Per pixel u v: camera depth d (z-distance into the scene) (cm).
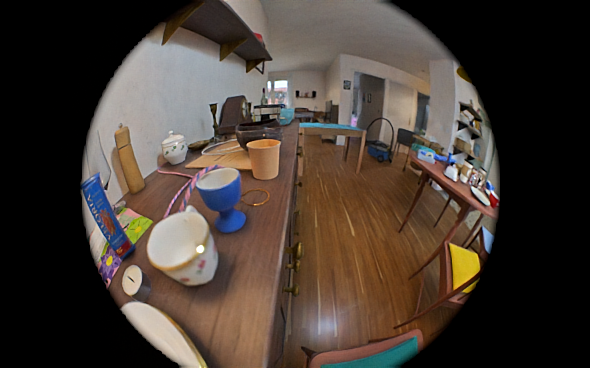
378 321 52.3
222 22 28.8
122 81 11.5
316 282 84.2
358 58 244.9
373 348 19.3
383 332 44.1
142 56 13.4
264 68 146.9
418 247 94.5
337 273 88.9
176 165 35.7
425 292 56.4
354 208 150.0
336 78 318.9
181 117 44.5
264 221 17.7
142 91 21.4
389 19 61.2
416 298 55.9
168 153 32.9
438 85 119.3
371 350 18.8
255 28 87.4
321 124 227.4
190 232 11.5
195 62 40.5
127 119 19.5
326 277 87.0
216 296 9.2
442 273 36.1
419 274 71.9
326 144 373.3
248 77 105.4
